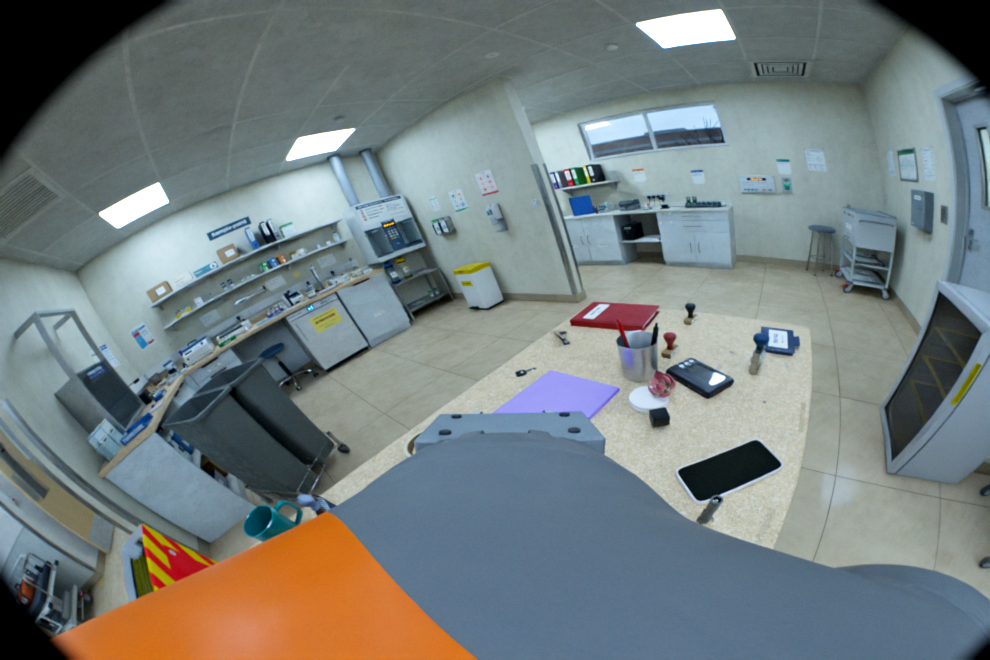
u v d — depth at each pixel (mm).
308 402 2497
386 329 3312
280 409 1325
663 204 2985
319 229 2869
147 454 879
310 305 2631
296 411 1434
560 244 2595
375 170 2843
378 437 1818
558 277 2898
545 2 480
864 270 1953
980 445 309
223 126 842
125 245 1297
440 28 655
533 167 2120
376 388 2403
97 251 1019
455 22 617
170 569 101
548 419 176
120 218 941
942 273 787
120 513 601
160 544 121
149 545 105
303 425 1454
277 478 1170
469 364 2379
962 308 353
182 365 2124
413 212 3383
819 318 1761
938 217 649
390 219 3145
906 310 1374
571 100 2362
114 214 829
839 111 1026
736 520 305
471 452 73
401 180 3054
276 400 1312
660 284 2971
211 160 1173
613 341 774
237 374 1348
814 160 1700
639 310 850
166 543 131
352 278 3071
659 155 2777
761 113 1636
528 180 2250
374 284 3057
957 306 380
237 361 2215
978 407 311
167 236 1637
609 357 715
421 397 2120
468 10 512
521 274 3157
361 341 3135
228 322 2415
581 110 2742
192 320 2135
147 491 848
